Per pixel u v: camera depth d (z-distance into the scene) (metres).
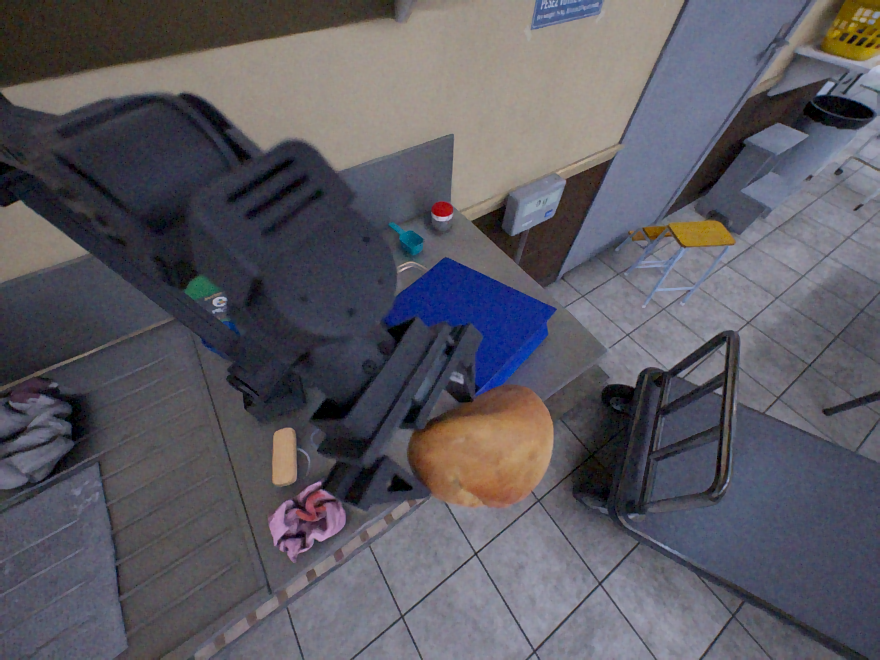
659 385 1.317
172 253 0.138
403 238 0.884
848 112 2.215
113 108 0.157
